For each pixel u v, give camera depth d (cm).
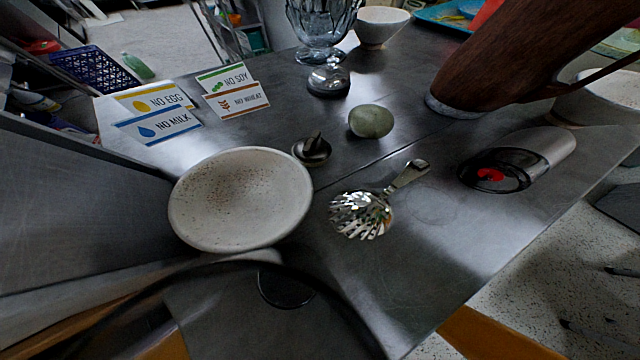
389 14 38.7
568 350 73.4
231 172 18.7
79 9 297.5
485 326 42.2
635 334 70.1
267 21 161.6
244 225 16.6
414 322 15.0
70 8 268.7
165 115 24.4
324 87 29.7
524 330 76.9
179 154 25.1
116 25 268.5
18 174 9.5
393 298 15.9
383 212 17.9
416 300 15.8
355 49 41.5
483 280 16.5
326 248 18.2
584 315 79.4
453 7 54.5
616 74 24.2
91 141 123.6
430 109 29.7
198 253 17.7
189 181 15.9
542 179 22.3
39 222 8.8
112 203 13.1
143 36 245.9
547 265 90.2
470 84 22.3
